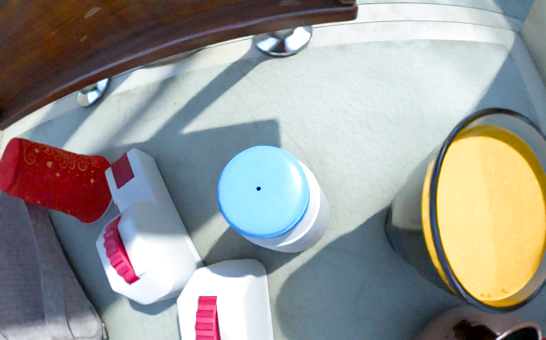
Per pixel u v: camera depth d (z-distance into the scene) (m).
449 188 0.084
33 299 0.150
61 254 0.231
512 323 0.077
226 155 0.227
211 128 0.237
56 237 0.244
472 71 0.195
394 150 0.197
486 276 0.072
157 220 0.181
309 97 0.224
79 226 0.247
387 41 0.222
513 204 0.076
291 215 0.095
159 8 0.127
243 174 0.102
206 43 0.138
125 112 0.269
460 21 0.211
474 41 0.201
